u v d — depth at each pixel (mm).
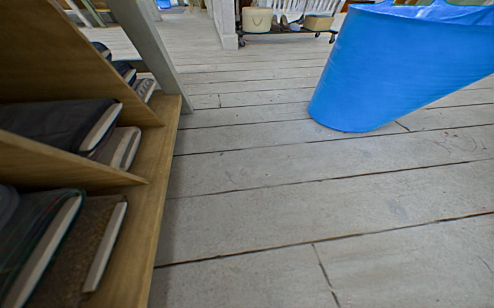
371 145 525
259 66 1032
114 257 215
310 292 274
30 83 250
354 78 377
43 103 247
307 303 264
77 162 166
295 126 595
